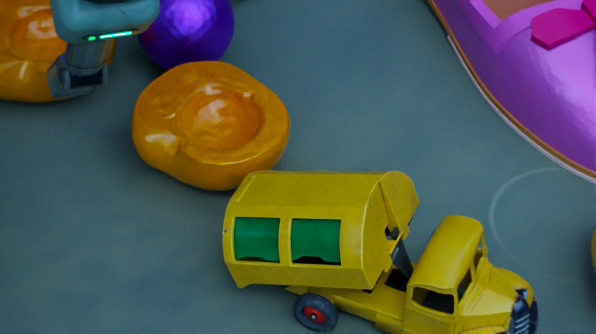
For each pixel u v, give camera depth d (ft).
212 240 2.036
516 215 2.085
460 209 2.090
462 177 2.133
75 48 1.852
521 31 2.169
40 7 2.224
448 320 1.840
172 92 2.103
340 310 1.960
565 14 2.158
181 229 2.048
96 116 2.195
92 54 1.867
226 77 2.127
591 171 2.125
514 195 2.112
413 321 1.865
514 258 2.031
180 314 1.947
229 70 2.137
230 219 1.903
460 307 1.841
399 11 2.380
